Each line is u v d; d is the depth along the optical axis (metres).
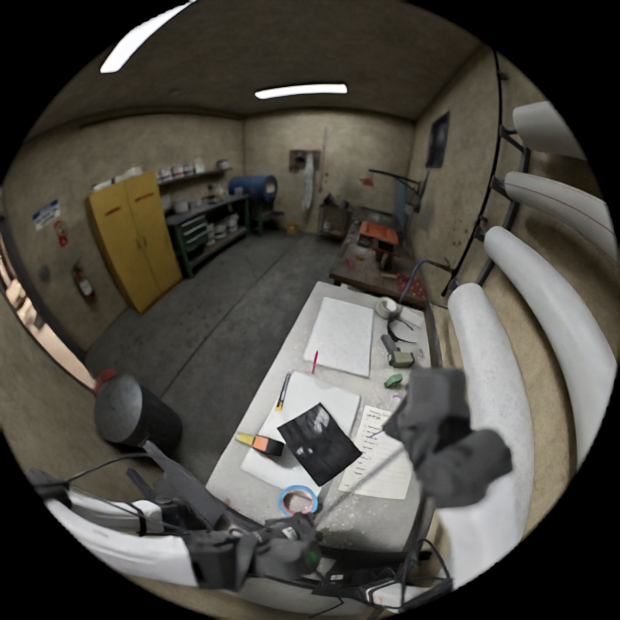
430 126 1.049
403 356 0.600
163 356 1.473
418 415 0.139
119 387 0.646
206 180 2.509
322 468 0.359
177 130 1.444
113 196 0.963
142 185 1.233
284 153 2.802
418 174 1.682
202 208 2.280
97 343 1.388
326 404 0.510
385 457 0.374
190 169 1.935
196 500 0.232
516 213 0.290
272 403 0.507
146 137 1.104
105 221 0.997
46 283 0.594
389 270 1.280
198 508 0.215
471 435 0.093
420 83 0.561
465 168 0.614
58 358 0.982
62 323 0.869
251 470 0.348
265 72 0.827
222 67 0.584
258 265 2.733
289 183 3.222
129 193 1.129
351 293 0.919
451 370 0.143
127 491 0.241
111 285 1.558
